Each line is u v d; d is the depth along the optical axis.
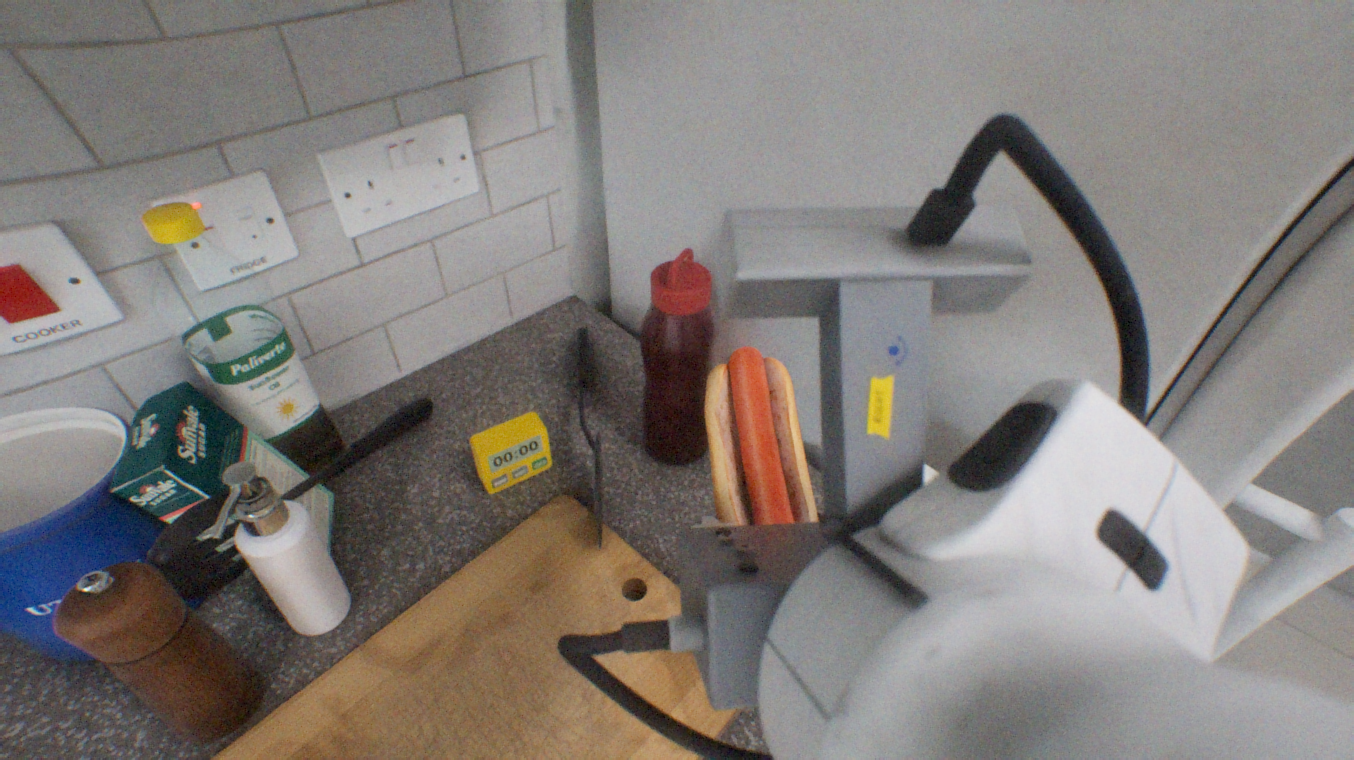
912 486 0.207
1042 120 0.434
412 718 0.516
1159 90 0.385
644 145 0.728
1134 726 0.093
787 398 0.353
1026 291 0.492
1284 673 1.520
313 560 0.525
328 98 0.609
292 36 0.568
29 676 0.562
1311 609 1.629
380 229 0.703
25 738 0.532
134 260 0.572
